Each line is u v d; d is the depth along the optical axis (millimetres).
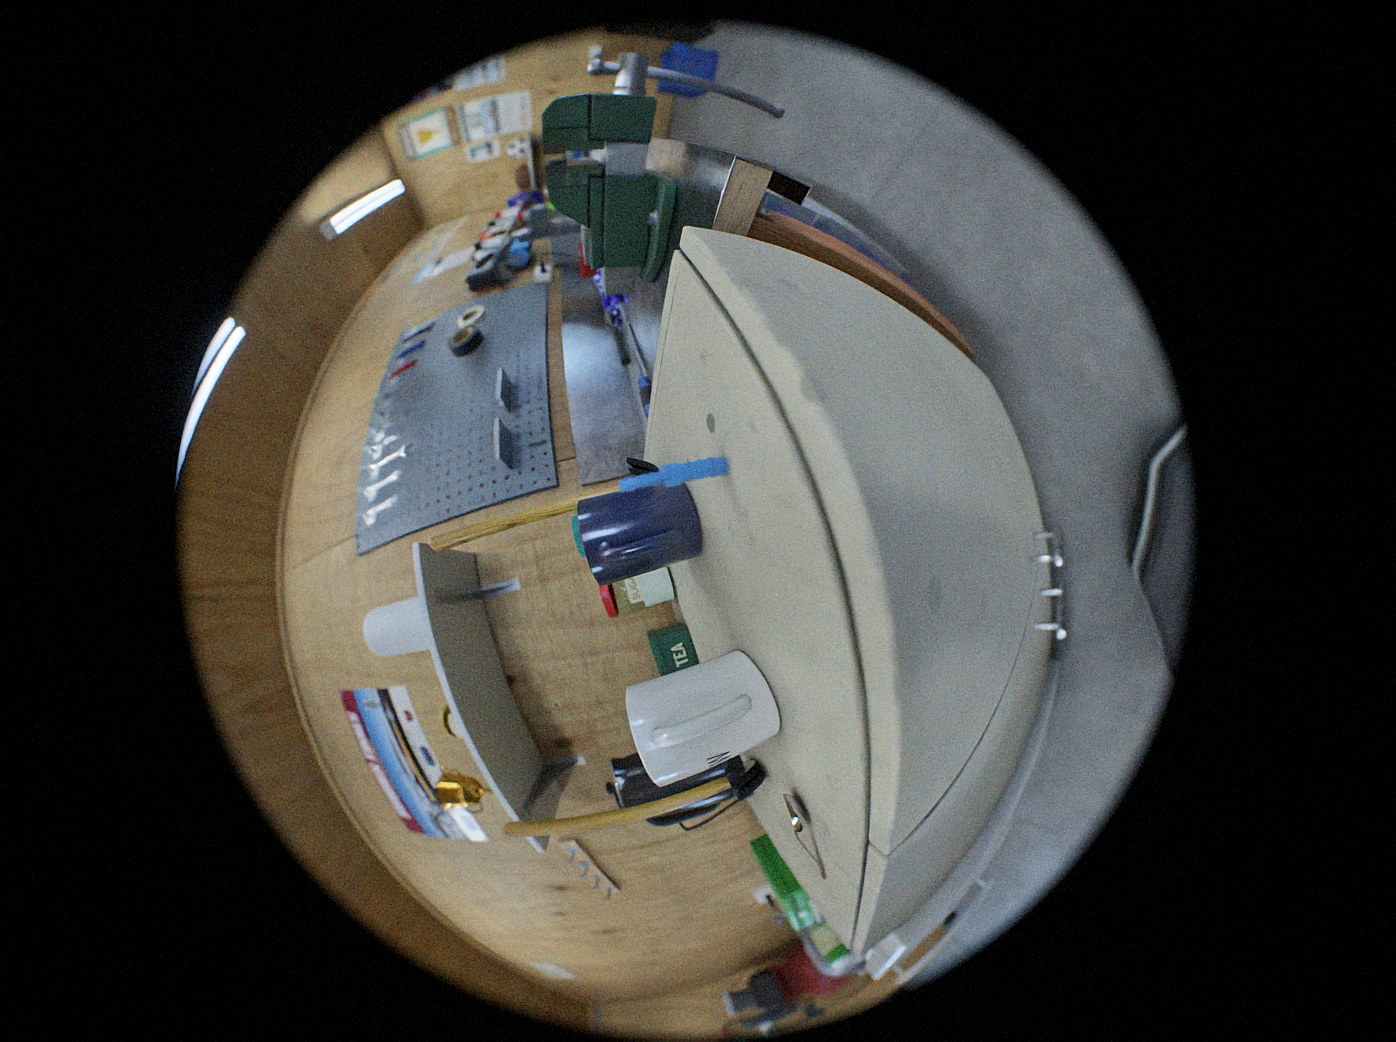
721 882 392
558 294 694
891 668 56
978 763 63
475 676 351
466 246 665
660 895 340
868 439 68
